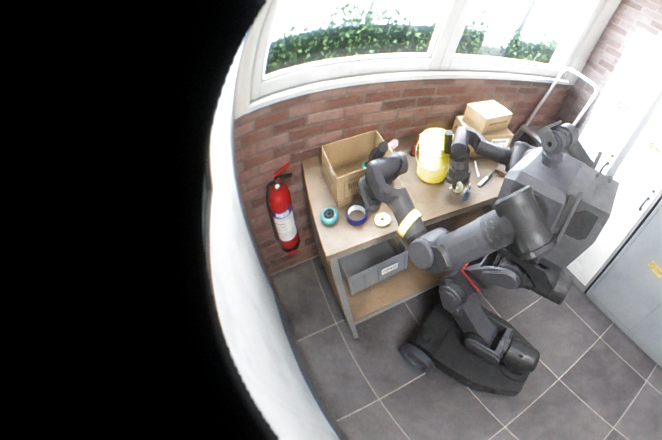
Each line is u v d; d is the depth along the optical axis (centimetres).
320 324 115.8
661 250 187.7
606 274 217.7
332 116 103.8
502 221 67.3
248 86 46.2
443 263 70.4
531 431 136.7
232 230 37.5
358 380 109.0
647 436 158.3
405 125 147.4
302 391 55.9
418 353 125.3
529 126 223.7
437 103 155.2
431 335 135.3
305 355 96.0
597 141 194.7
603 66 223.7
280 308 89.5
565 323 207.2
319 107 93.9
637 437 155.7
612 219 203.3
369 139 113.9
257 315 43.6
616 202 198.3
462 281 117.0
